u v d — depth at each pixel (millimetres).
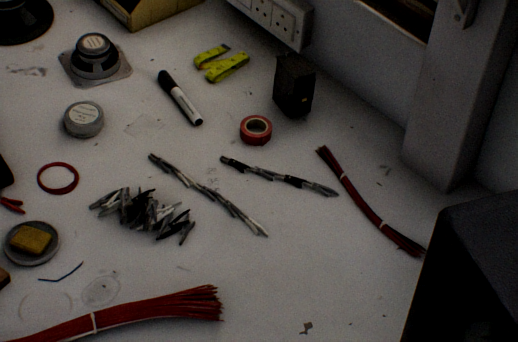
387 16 1484
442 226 594
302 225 1415
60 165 1467
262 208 1433
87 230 1385
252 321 1294
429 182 1490
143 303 1271
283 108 1574
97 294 1310
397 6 1481
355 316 1309
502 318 549
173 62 1651
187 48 1679
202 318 1281
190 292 1281
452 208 593
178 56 1663
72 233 1380
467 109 1349
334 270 1361
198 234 1392
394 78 1529
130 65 1639
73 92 1584
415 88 1502
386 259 1380
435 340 690
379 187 1476
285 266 1361
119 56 1649
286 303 1317
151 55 1660
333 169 1492
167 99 1586
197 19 1737
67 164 1467
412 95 1515
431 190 1478
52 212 1405
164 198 1436
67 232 1381
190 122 1552
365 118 1582
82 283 1321
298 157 1511
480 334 616
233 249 1376
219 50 1674
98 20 1718
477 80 1308
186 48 1679
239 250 1376
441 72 1353
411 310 668
